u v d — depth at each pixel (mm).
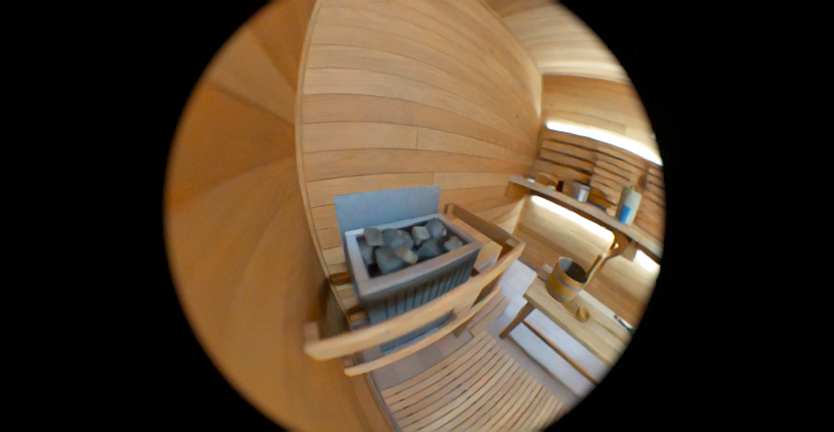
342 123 381
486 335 748
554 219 1064
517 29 399
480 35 408
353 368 247
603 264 543
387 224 554
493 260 1485
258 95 98
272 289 125
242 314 56
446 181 679
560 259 558
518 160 976
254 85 81
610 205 501
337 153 412
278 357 71
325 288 452
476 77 518
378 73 356
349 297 669
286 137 244
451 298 257
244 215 99
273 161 196
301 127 319
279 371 58
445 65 434
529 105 815
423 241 494
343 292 636
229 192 75
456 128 588
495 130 716
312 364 127
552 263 1084
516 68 605
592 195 638
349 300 677
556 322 393
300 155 341
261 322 77
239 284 68
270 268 137
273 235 168
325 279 502
